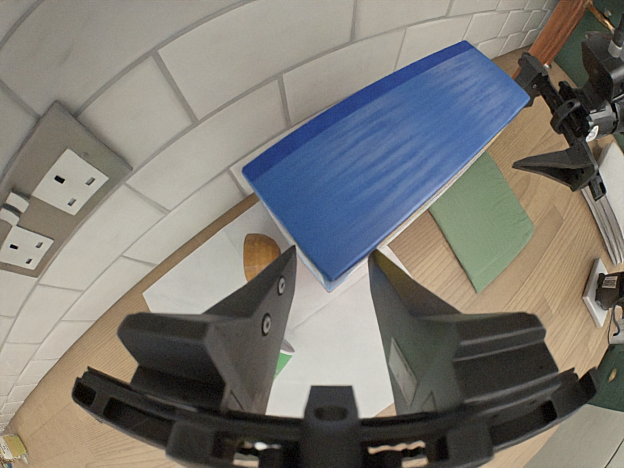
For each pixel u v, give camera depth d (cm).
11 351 14.7
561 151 15.4
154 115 14.3
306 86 21.8
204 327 5.1
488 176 32.0
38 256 12.5
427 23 21.5
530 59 15.8
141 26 8.4
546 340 27.0
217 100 17.0
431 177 10.0
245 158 25.8
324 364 27.8
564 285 28.7
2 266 9.2
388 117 10.7
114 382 5.9
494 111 10.8
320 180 10.1
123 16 7.1
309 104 24.4
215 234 31.6
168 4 8.3
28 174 8.3
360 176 10.0
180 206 24.8
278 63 17.4
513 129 35.4
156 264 30.1
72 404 25.0
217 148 21.7
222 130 20.3
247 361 7.1
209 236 31.7
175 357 5.2
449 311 7.2
